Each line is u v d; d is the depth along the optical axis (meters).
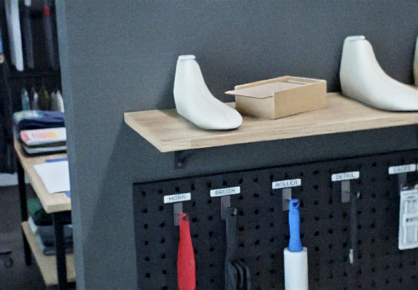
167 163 1.937
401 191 2.077
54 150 4.570
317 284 2.108
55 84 6.900
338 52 2.012
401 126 2.109
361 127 1.731
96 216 1.911
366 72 1.877
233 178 1.975
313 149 2.047
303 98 1.803
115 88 1.861
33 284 4.931
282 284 2.076
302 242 2.069
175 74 1.898
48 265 4.434
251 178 1.989
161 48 1.875
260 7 1.927
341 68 1.976
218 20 1.902
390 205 2.125
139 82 1.876
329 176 2.053
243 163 1.997
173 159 1.939
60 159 4.413
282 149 2.021
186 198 1.948
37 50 6.798
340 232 2.097
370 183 2.093
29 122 4.775
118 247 1.943
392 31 2.045
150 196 1.920
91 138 1.869
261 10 1.929
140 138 1.904
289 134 1.683
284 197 2.025
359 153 2.089
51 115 4.952
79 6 1.800
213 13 1.895
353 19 2.006
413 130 2.123
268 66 1.964
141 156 1.914
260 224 2.023
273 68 1.969
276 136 1.675
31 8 6.715
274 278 2.066
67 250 4.577
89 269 1.933
